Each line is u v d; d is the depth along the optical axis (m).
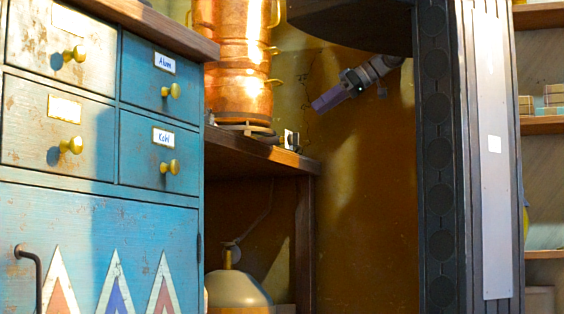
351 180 2.415
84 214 1.267
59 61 1.220
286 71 2.530
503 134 1.634
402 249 2.336
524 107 2.160
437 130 1.579
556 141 2.190
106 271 1.314
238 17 2.281
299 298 2.381
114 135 1.359
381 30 1.795
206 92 2.266
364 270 2.372
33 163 1.153
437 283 1.548
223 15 2.280
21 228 1.123
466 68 1.567
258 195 2.522
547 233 2.174
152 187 1.461
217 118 2.251
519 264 1.646
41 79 1.181
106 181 1.328
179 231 1.548
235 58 2.266
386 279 2.344
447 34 1.573
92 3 1.276
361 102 2.429
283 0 2.560
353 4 1.613
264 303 2.253
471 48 1.585
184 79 1.593
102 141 1.321
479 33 1.608
